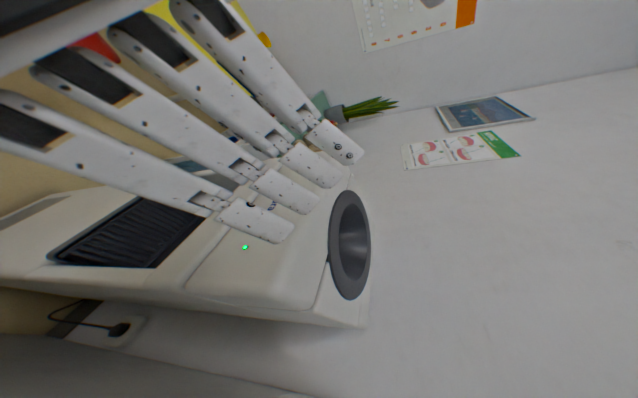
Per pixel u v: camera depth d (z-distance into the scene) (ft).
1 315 1.801
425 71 4.123
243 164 0.255
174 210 1.393
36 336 1.858
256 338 1.490
